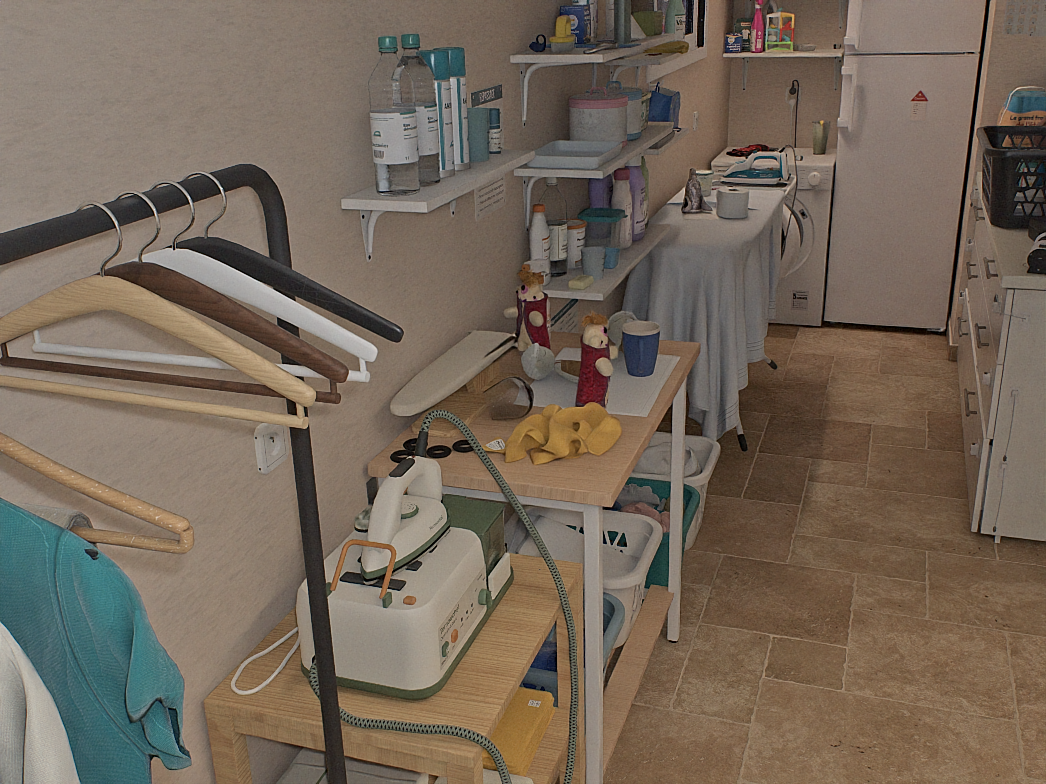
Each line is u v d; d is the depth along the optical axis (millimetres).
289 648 1794
